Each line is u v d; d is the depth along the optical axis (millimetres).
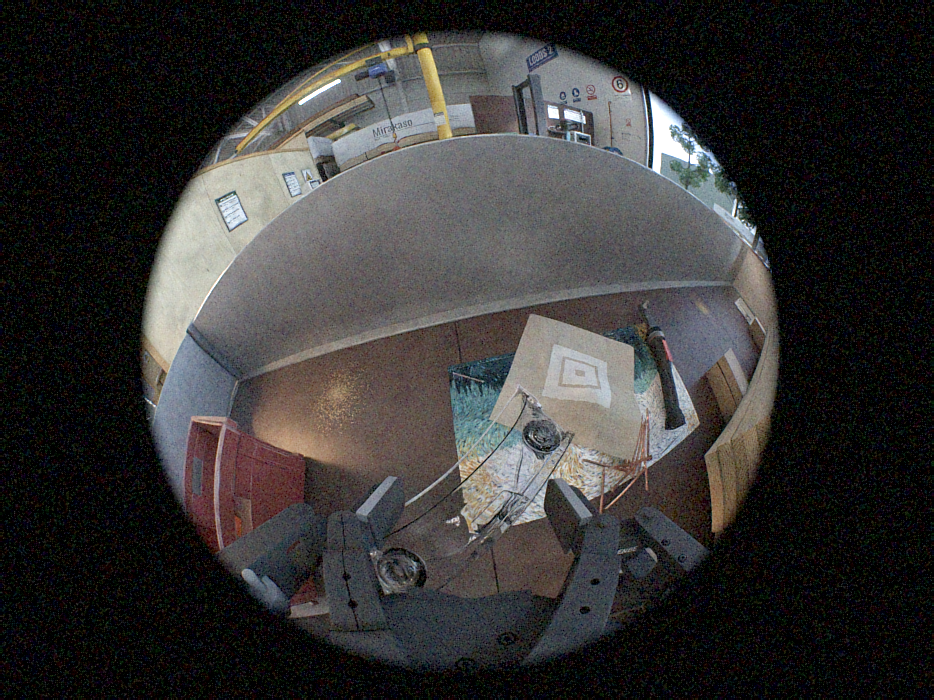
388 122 1664
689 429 152
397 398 290
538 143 150
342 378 331
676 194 143
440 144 153
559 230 265
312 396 317
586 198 213
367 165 157
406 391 295
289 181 1045
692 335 239
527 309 355
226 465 84
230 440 105
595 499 158
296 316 320
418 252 279
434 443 241
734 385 98
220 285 185
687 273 316
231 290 209
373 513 54
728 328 201
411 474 219
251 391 365
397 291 330
